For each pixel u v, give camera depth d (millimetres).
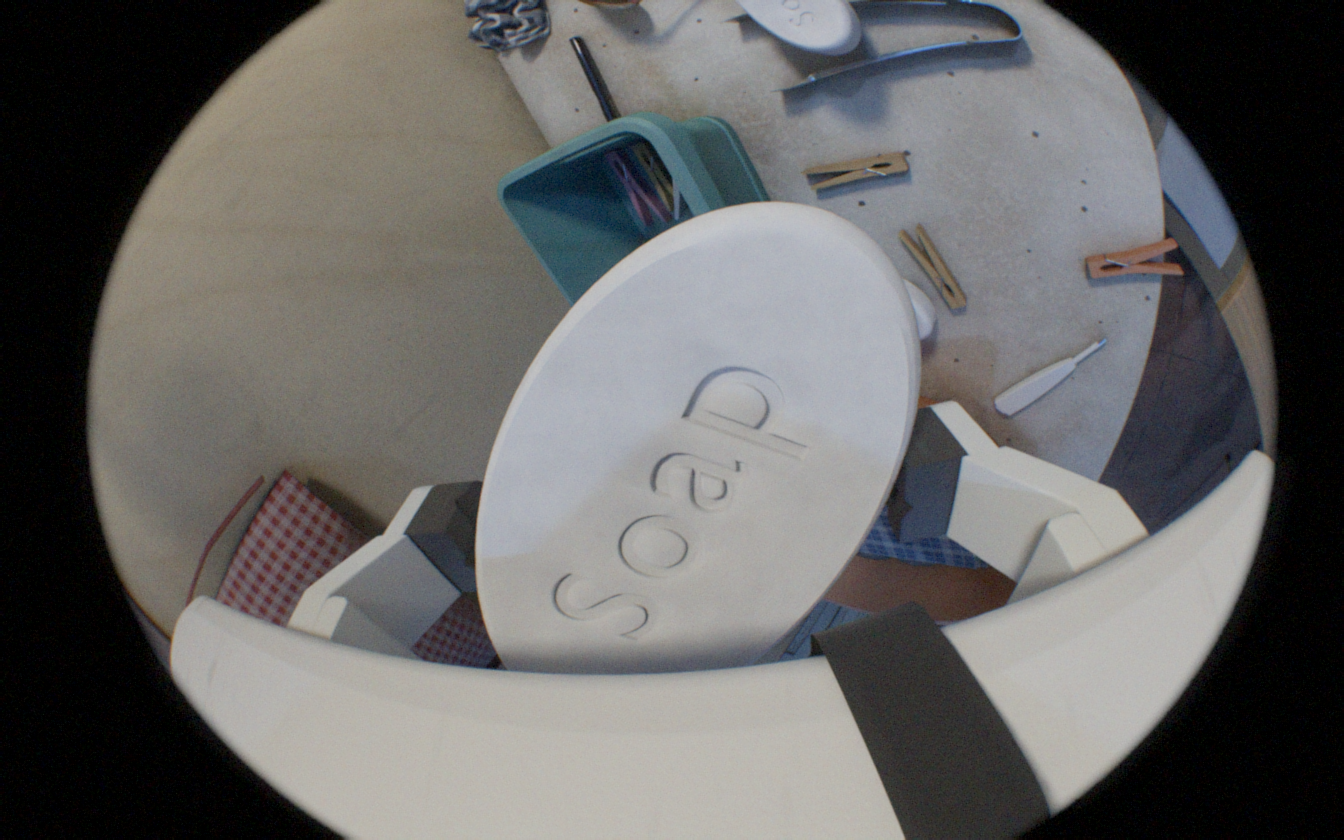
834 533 61
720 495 60
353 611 52
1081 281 216
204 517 196
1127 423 935
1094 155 140
